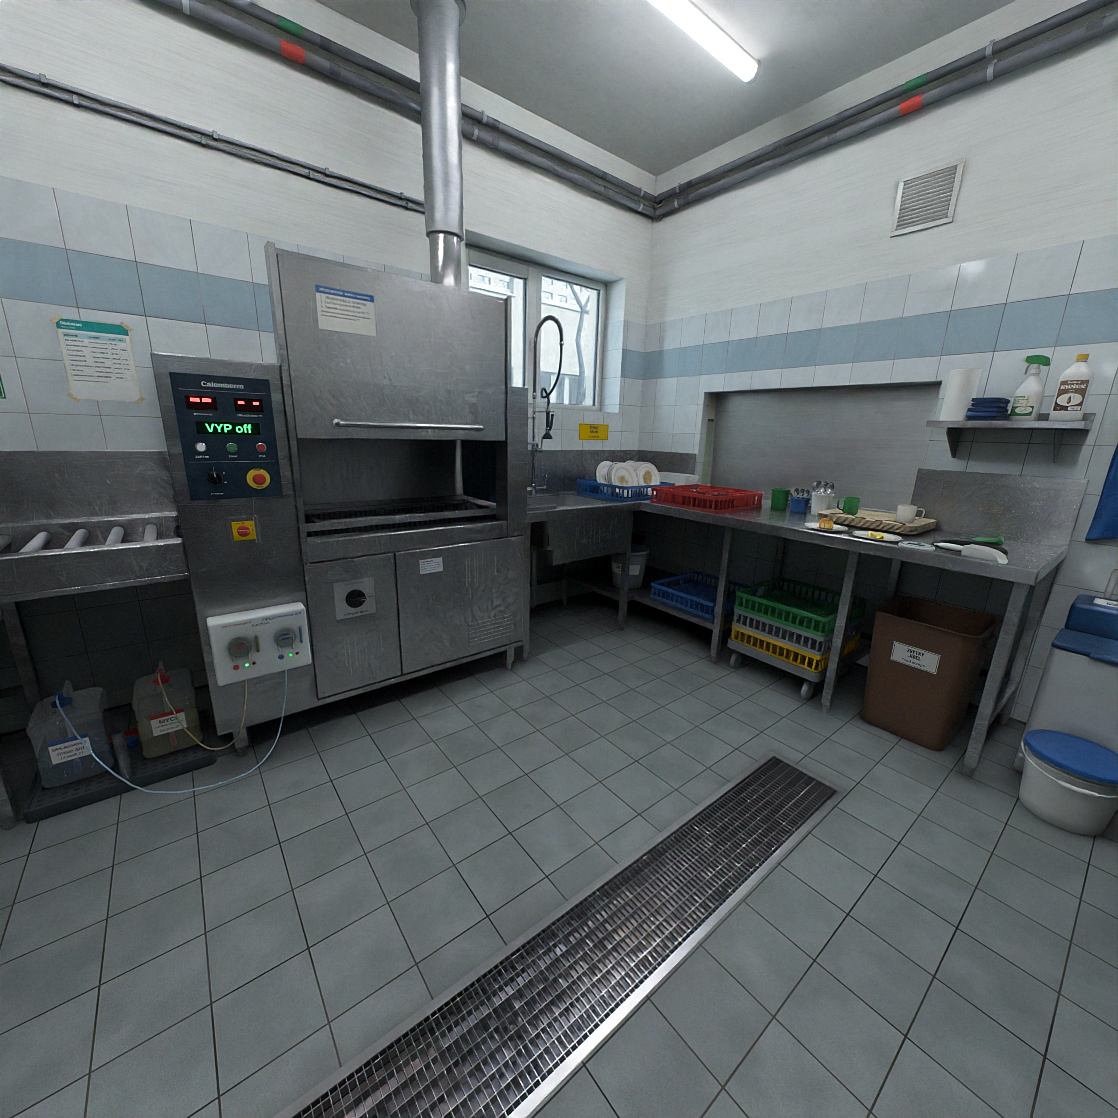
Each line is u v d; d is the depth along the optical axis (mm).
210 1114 938
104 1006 1105
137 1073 994
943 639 1995
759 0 2067
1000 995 1181
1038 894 1449
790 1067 1034
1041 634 2236
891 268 2494
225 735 2067
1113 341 1950
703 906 1384
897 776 1939
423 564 2180
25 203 1756
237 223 2134
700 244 3314
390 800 1736
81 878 1410
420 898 1380
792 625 2462
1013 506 2217
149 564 1613
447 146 2191
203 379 1547
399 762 1934
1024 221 2101
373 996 1140
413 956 1229
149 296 2008
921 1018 1129
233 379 1595
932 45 2254
